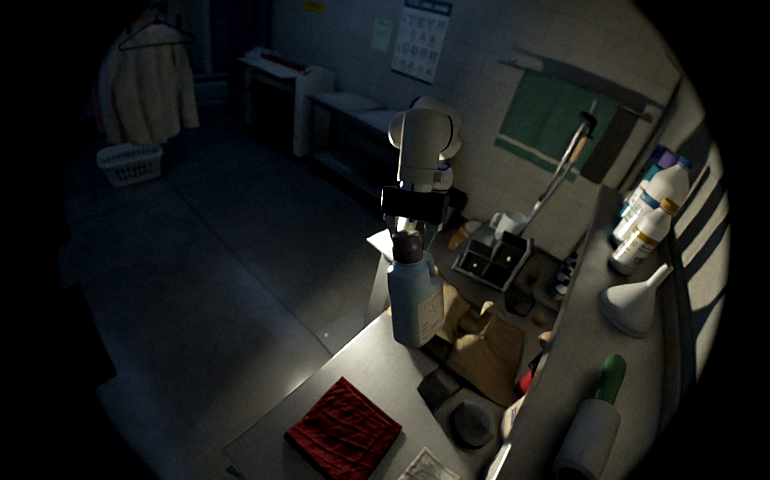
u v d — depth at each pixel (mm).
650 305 483
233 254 2211
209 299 1869
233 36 4019
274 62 3357
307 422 682
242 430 1345
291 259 2300
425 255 641
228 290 1957
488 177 2715
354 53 3078
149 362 1466
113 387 1298
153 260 1991
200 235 2284
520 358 948
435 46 2520
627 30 1642
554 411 357
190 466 1156
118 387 1309
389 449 676
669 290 587
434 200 542
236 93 4534
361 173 3167
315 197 3026
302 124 3248
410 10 2513
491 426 732
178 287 1878
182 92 1749
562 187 2344
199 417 1336
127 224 2187
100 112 1568
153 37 1414
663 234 559
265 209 2709
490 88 2391
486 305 1022
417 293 582
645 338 492
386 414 738
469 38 2323
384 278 1467
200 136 3564
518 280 1212
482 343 906
